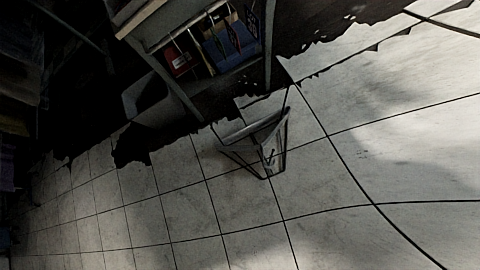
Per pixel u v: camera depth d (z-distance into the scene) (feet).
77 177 6.081
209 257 3.158
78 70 7.027
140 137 4.586
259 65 2.904
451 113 1.715
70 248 5.912
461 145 1.671
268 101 2.773
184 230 3.552
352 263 1.898
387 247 1.779
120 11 1.357
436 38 1.831
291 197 2.435
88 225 5.444
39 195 7.809
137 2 1.300
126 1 1.410
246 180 2.927
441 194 1.676
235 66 2.287
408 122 1.804
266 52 1.944
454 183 1.659
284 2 2.648
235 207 2.994
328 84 2.208
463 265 1.617
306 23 2.445
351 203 1.955
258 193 2.775
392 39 1.955
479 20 1.763
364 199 1.894
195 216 3.447
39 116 8.945
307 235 2.220
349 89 2.071
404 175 1.771
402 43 1.917
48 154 7.681
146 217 4.170
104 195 5.144
